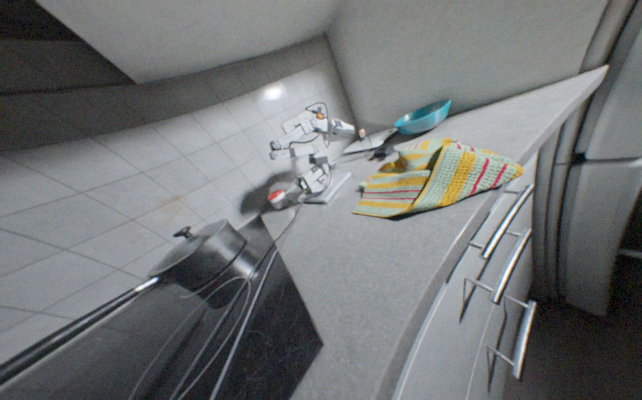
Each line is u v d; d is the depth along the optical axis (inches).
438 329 12.00
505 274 13.03
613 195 18.49
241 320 9.73
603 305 25.61
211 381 8.06
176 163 19.93
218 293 12.93
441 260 7.38
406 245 8.69
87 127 17.13
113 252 18.91
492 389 19.78
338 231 12.32
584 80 14.39
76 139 16.99
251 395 6.84
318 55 27.30
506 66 16.94
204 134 20.82
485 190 9.29
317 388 6.15
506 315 21.75
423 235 8.73
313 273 10.12
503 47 16.55
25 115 16.08
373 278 8.06
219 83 21.02
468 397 15.92
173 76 19.04
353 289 8.09
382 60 23.53
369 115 30.33
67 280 18.13
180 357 10.03
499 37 16.44
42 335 18.32
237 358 8.16
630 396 24.00
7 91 15.78
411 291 6.93
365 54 24.79
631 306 28.12
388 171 15.78
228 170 22.61
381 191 13.33
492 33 16.55
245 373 7.50
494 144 12.49
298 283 10.06
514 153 10.93
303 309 8.29
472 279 13.45
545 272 26.92
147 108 18.47
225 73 21.23
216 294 12.96
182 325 12.08
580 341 26.77
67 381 13.79
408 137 21.87
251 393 6.88
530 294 30.67
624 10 13.97
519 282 23.75
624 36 14.55
